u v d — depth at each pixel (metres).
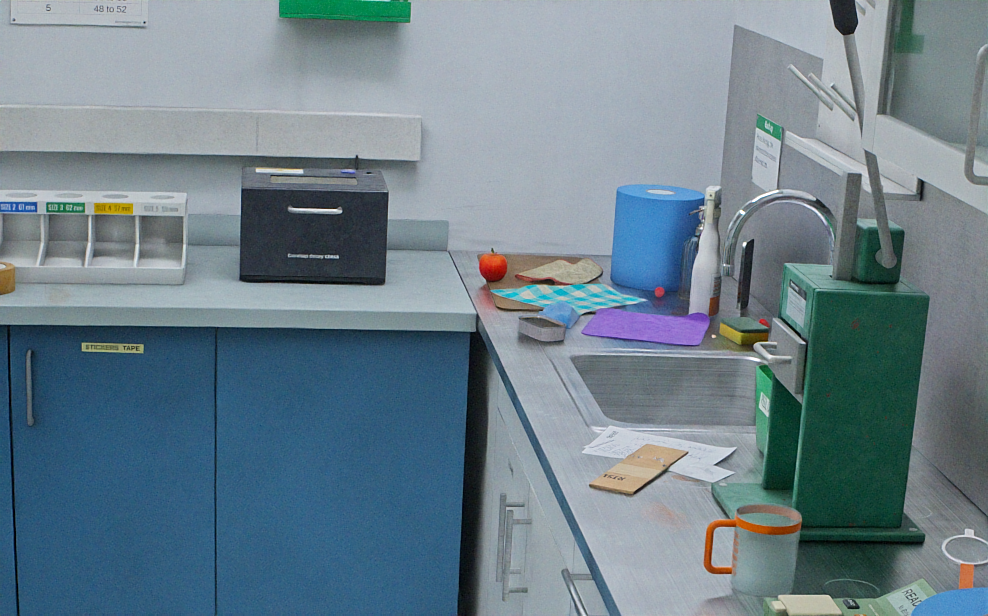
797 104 3.822
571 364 3.482
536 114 4.307
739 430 3.162
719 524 2.456
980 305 2.876
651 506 2.773
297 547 3.967
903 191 3.134
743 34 4.234
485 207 4.363
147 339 3.743
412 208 4.330
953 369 2.990
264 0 4.090
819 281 2.629
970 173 1.996
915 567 2.622
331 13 4.034
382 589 4.039
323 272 3.944
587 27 4.256
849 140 3.455
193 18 4.072
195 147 4.128
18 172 4.115
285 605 4.009
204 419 3.827
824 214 3.317
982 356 2.871
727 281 4.290
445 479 3.978
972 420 2.913
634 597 2.433
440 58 4.216
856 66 2.487
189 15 4.068
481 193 4.349
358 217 3.916
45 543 3.852
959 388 2.965
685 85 4.350
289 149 4.173
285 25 4.120
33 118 4.031
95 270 3.821
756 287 4.137
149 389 3.781
